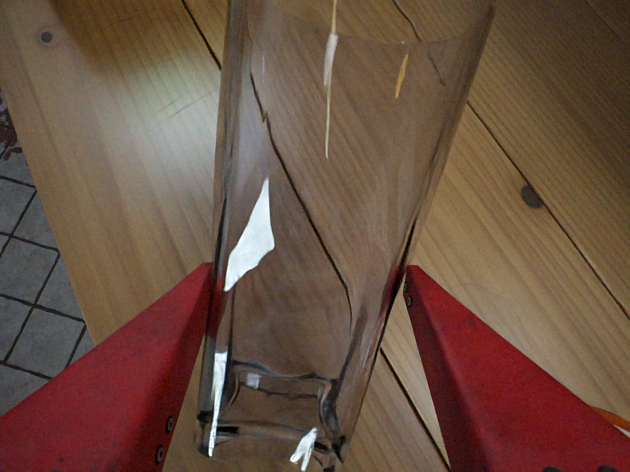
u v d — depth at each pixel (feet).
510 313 0.841
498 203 0.918
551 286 0.862
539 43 1.066
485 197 0.921
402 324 0.826
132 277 0.835
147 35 1.026
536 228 0.902
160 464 0.309
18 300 3.569
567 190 0.935
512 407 0.295
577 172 0.950
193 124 0.951
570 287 0.863
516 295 0.854
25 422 0.271
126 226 0.868
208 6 1.063
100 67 0.991
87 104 0.958
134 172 0.908
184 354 0.366
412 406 0.799
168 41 1.023
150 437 0.289
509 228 0.900
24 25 1.023
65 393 0.294
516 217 0.909
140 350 0.337
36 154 0.913
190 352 0.384
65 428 0.268
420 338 0.417
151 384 0.306
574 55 1.058
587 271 0.876
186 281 0.433
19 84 0.968
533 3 1.109
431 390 0.376
